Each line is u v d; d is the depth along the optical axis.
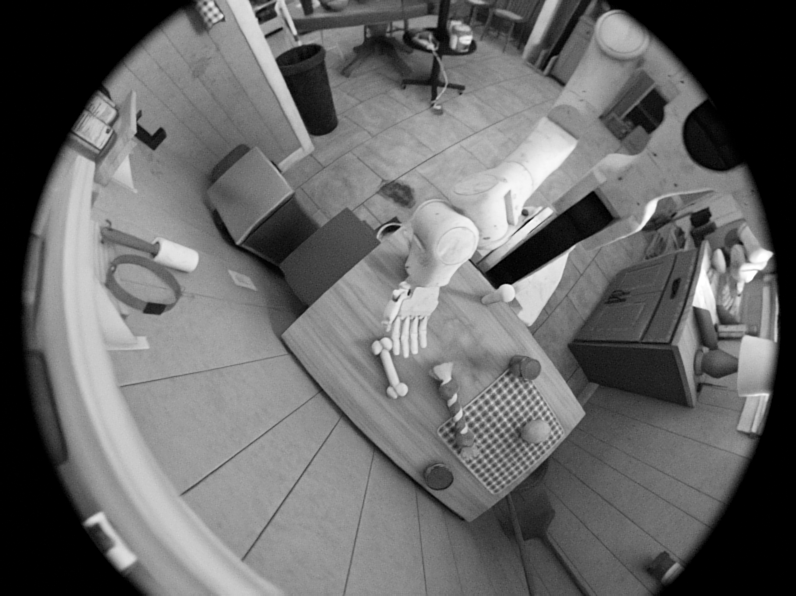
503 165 0.283
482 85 1.403
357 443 0.562
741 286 0.204
